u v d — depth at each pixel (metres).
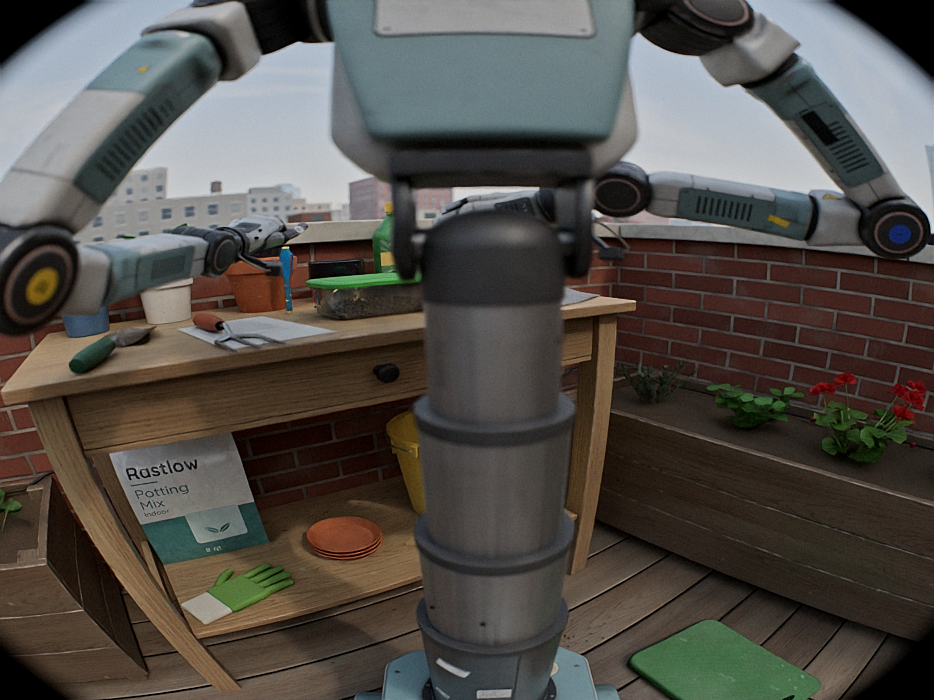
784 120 0.366
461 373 0.366
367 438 1.338
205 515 0.909
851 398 1.128
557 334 0.375
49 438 0.490
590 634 0.941
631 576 1.163
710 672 0.719
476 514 0.391
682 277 1.505
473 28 0.267
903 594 0.639
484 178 0.341
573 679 0.616
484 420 0.373
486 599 0.414
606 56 0.276
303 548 0.990
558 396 0.399
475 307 0.346
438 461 0.392
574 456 1.098
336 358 0.707
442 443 0.383
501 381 0.362
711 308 1.450
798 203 0.445
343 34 0.269
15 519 0.699
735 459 1.008
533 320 0.353
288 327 0.743
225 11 0.253
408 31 0.267
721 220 0.494
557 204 0.395
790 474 0.898
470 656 0.438
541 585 0.421
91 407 0.529
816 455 0.977
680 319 1.550
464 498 0.390
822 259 1.118
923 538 0.628
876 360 1.050
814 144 0.370
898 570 0.665
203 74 0.290
